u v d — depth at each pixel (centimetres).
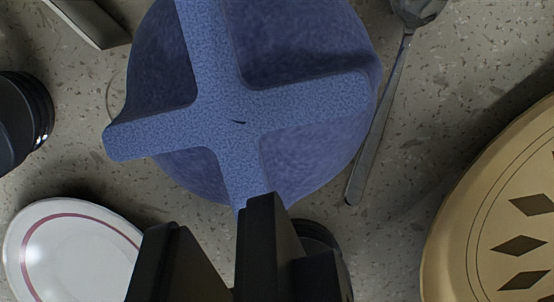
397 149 21.1
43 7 20.4
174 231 7.5
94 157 22.9
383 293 24.0
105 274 25.0
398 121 20.6
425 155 21.0
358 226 22.7
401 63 18.4
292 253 7.1
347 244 23.1
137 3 19.9
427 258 20.9
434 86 19.8
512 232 21.5
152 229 7.6
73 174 23.4
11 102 18.2
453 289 23.1
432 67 19.5
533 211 21.0
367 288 24.0
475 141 20.5
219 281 8.4
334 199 22.3
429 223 22.2
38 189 24.0
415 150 21.0
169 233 7.4
